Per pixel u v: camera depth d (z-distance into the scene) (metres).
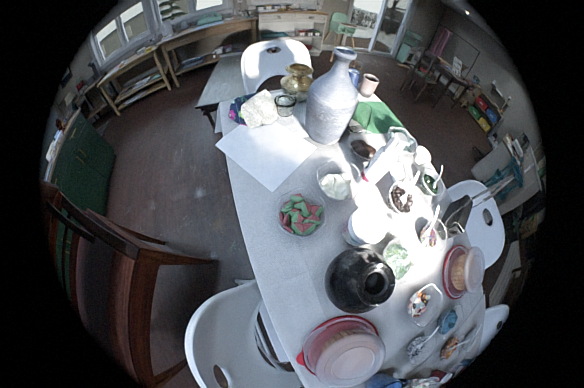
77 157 0.654
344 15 1.882
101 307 0.220
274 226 0.418
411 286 0.348
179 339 0.691
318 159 0.518
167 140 1.461
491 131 1.249
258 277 0.358
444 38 2.008
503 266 0.872
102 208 1.003
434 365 0.184
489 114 1.871
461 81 1.417
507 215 0.810
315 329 0.296
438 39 2.216
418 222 0.437
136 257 0.342
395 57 3.125
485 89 1.801
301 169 0.498
